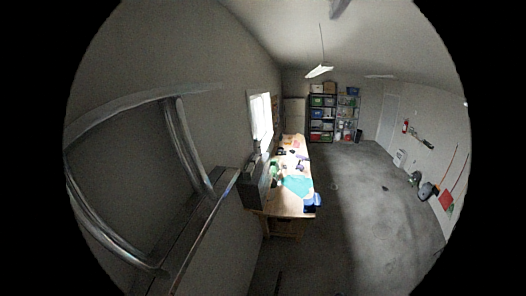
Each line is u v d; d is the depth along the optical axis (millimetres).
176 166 324
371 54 990
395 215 1139
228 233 614
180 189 332
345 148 3597
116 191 110
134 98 99
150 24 103
